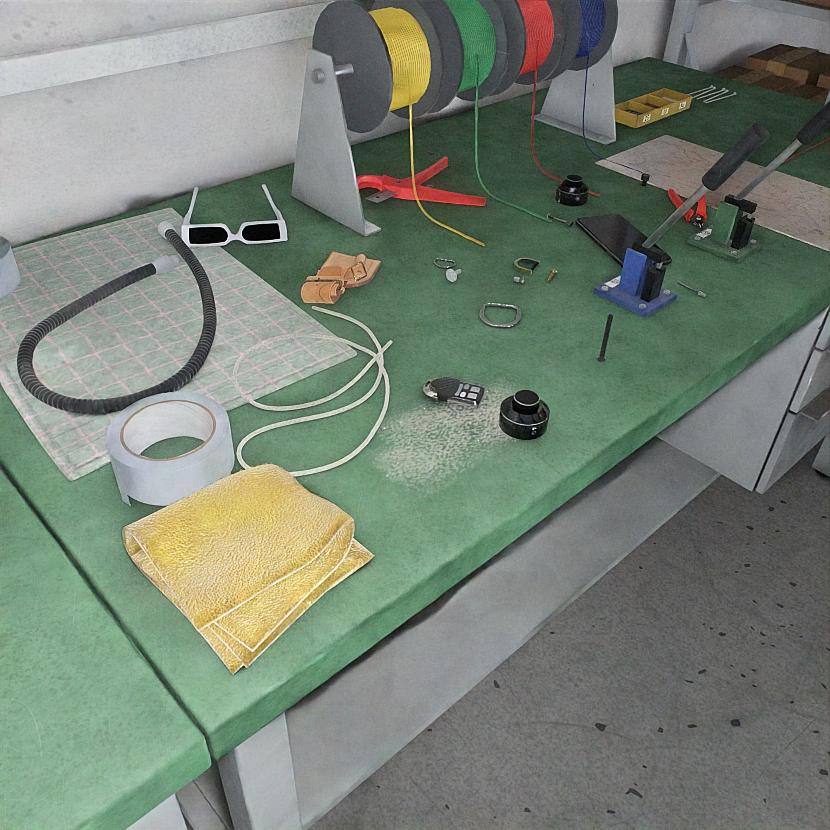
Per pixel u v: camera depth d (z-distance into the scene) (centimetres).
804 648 157.0
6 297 98.7
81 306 95.5
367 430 81.2
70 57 103.2
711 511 185.5
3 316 95.3
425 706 125.4
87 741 54.8
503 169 134.9
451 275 103.9
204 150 124.8
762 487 151.5
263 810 72.2
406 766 136.4
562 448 79.8
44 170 109.6
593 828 129.2
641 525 156.8
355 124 113.3
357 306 99.6
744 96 169.1
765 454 147.5
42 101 105.2
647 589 167.3
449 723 142.7
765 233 118.6
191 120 120.9
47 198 111.8
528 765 137.1
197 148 123.8
